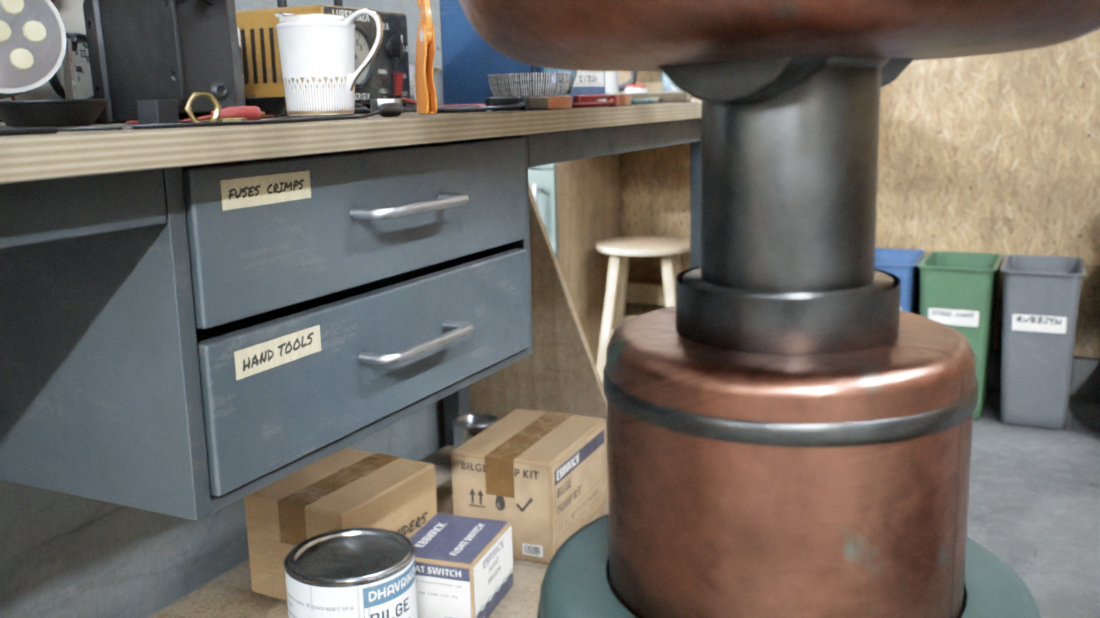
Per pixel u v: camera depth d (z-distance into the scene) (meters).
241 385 0.791
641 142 1.514
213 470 0.775
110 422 0.789
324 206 0.867
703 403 0.525
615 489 0.598
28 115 0.712
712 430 0.523
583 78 1.689
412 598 1.261
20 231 0.623
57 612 1.343
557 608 0.599
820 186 0.543
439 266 1.249
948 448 0.538
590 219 3.406
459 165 1.055
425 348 0.951
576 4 0.452
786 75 0.512
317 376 0.872
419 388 1.014
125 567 1.438
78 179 0.657
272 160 0.810
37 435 0.829
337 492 1.483
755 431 0.513
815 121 0.536
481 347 1.118
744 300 0.548
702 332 0.571
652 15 0.436
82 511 1.368
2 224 0.612
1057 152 3.008
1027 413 2.837
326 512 1.417
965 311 2.858
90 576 1.386
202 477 0.769
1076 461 2.579
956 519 0.556
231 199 0.769
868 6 0.412
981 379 2.884
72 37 0.817
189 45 0.873
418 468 1.572
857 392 0.508
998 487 2.423
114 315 0.766
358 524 1.436
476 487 1.606
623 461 0.581
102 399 0.788
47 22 0.787
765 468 0.517
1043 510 2.287
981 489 2.413
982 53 0.563
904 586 0.534
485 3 0.500
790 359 0.536
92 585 1.390
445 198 0.971
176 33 0.845
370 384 0.941
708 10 0.424
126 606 1.444
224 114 0.856
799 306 0.540
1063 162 3.006
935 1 0.413
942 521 0.543
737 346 0.555
